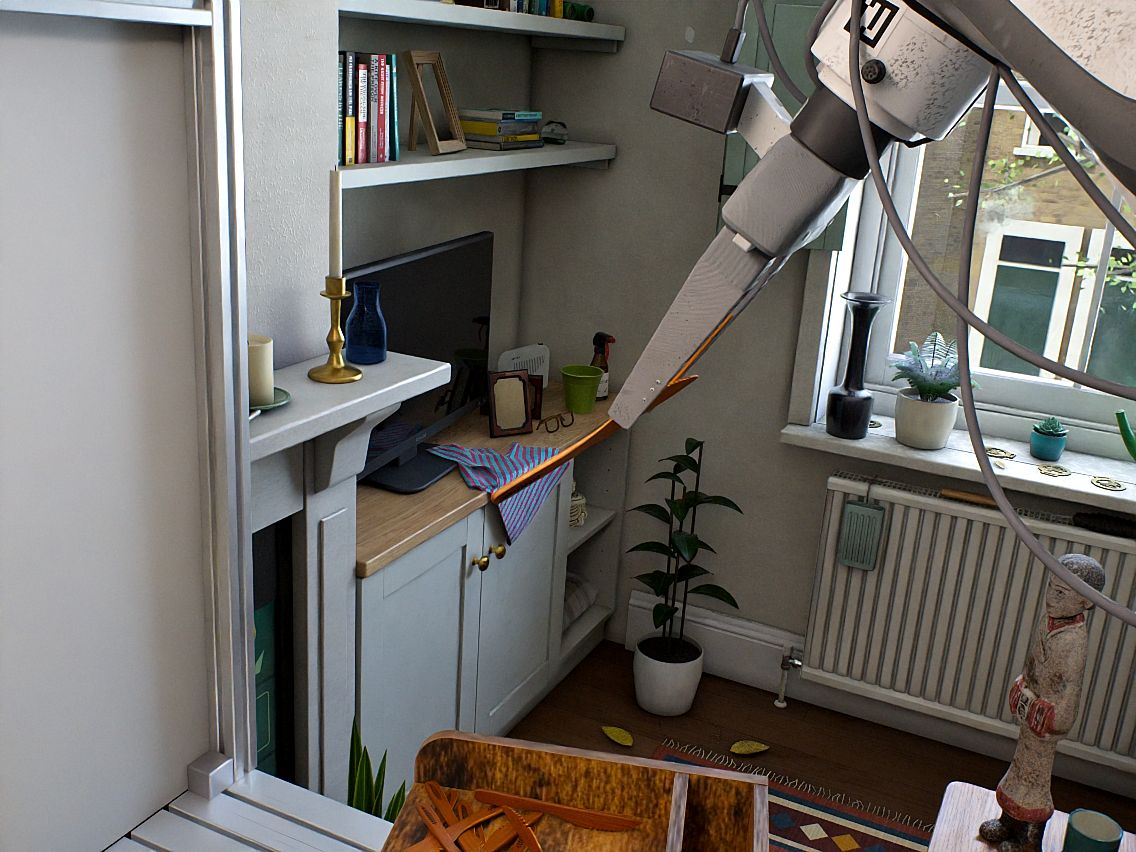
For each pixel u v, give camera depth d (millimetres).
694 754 2913
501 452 2683
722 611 3260
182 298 1185
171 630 1266
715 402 3107
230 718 1335
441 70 2492
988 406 2977
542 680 2960
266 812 1314
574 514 3172
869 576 2924
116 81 1056
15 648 1075
